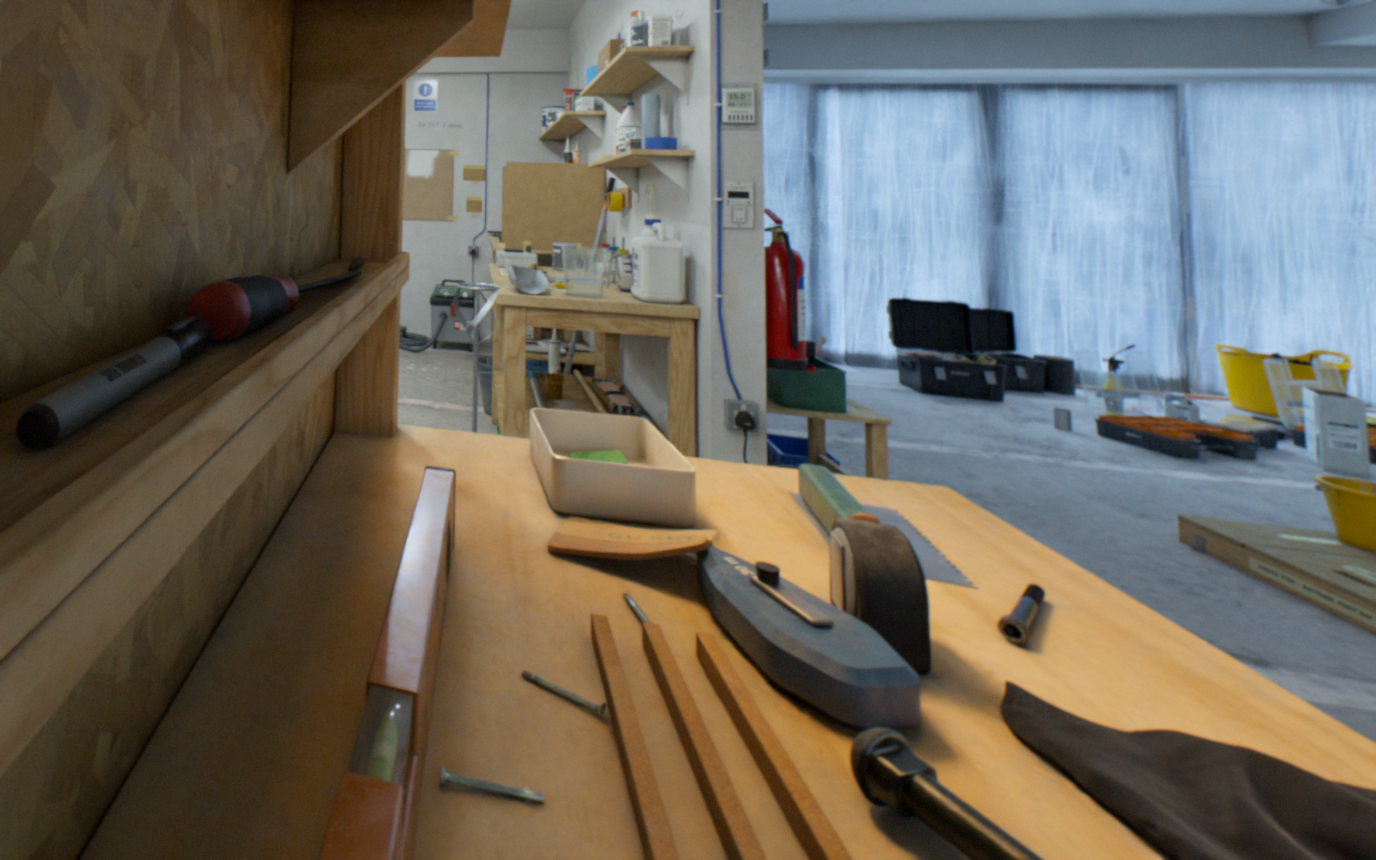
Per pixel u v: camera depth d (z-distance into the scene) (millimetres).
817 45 5343
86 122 292
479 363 3793
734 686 392
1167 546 2536
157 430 176
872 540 460
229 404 209
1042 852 314
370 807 252
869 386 4768
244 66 492
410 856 290
